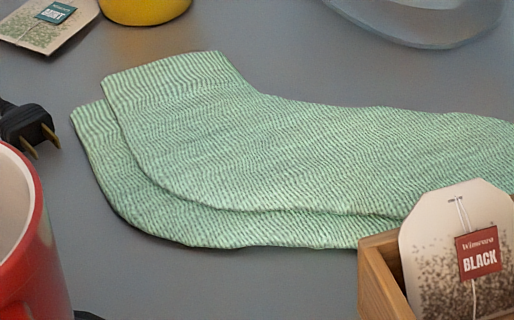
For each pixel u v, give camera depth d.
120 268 0.398
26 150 0.454
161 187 0.421
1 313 0.255
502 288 0.356
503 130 0.439
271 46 0.526
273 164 0.424
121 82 0.481
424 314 0.350
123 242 0.410
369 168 0.419
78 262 0.402
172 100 0.466
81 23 0.543
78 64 0.521
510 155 0.423
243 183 0.415
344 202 0.403
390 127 0.441
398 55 0.514
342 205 0.402
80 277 0.395
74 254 0.406
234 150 0.433
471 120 0.445
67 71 0.516
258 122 0.448
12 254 0.257
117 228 0.417
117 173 0.435
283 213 0.409
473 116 0.448
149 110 0.460
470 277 0.349
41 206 0.273
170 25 0.548
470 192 0.347
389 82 0.494
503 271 0.355
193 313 0.377
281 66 0.510
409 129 0.440
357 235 0.397
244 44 0.529
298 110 0.457
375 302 0.344
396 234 0.349
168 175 0.421
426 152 0.427
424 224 0.343
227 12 0.557
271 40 0.531
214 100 0.464
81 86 0.504
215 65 0.495
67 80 0.509
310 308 0.376
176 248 0.406
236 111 0.456
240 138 0.439
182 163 0.427
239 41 0.532
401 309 0.321
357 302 0.371
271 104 0.462
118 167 0.439
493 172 0.414
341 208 0.402
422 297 0.348
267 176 0.418
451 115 0.448
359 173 0.417
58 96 0.498
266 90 0.493
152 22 0.544
